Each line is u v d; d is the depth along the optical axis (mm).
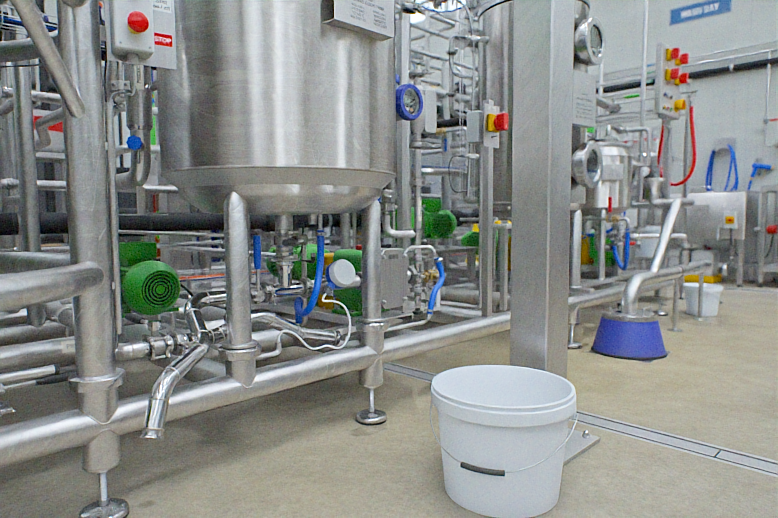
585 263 3863
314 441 1607
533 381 1412
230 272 1377
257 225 2978
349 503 1258
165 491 1319
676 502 1252
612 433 1650
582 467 1429
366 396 2006
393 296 1964
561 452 1222
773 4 5240
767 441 1584
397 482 1356
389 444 1582
